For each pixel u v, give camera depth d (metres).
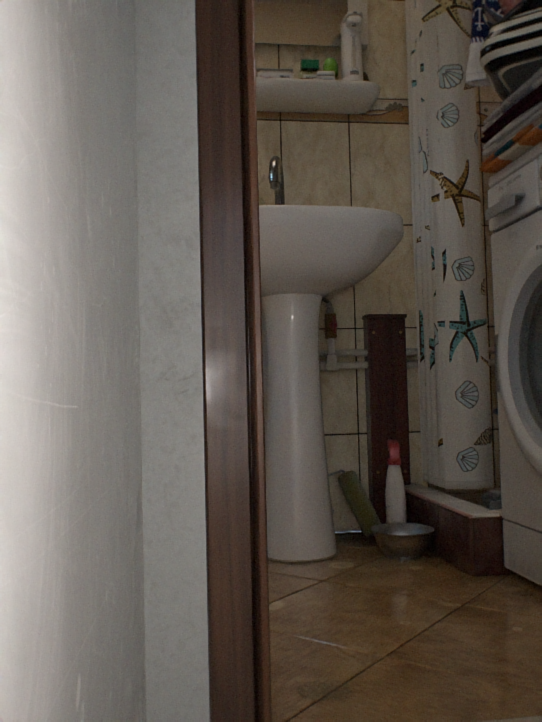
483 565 1.471
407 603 1.294
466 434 1.790
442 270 1.833
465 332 1.807
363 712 0.858
